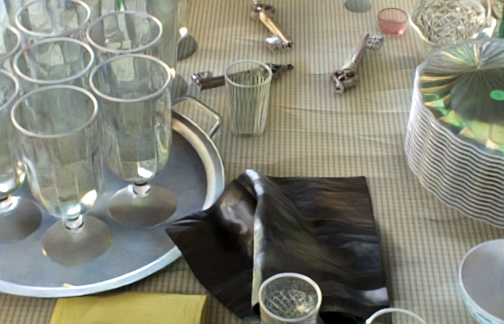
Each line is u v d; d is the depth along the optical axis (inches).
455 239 40.84
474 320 37.32
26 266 39.20
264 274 37.08
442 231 41.23
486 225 41.58
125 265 39.28
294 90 49.56
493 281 37.88
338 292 37.42
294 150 45.61
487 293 37.64
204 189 43.06
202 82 48.83
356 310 36.86
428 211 42.27
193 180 43.54
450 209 42.39
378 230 41.29
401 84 50.02
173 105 47.52
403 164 44.85
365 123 47.35
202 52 52.35
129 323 36.43
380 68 51.17
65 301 37.27
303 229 40.29
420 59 51.90
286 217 39.98
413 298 38.21
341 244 40.10
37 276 38.76
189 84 49.93
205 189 43.06
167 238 40.55
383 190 43.37
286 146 45.86
